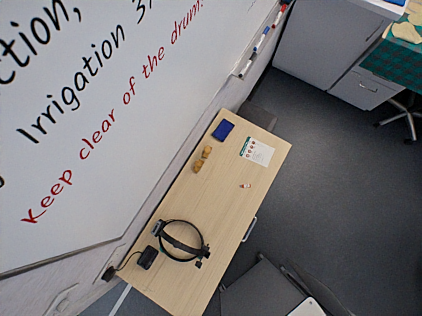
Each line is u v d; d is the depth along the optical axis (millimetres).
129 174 553
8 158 247
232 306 1229
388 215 1737
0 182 253
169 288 912
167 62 441
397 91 1566
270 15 999
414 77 1365
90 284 759
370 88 1661
